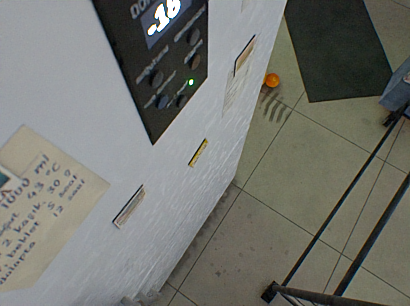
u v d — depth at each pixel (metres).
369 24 2.134
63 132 0.215
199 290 1.498
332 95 1.916
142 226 0.538
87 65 0.200
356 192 1.694
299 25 2.118
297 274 1.533
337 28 2.115
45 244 0.276
